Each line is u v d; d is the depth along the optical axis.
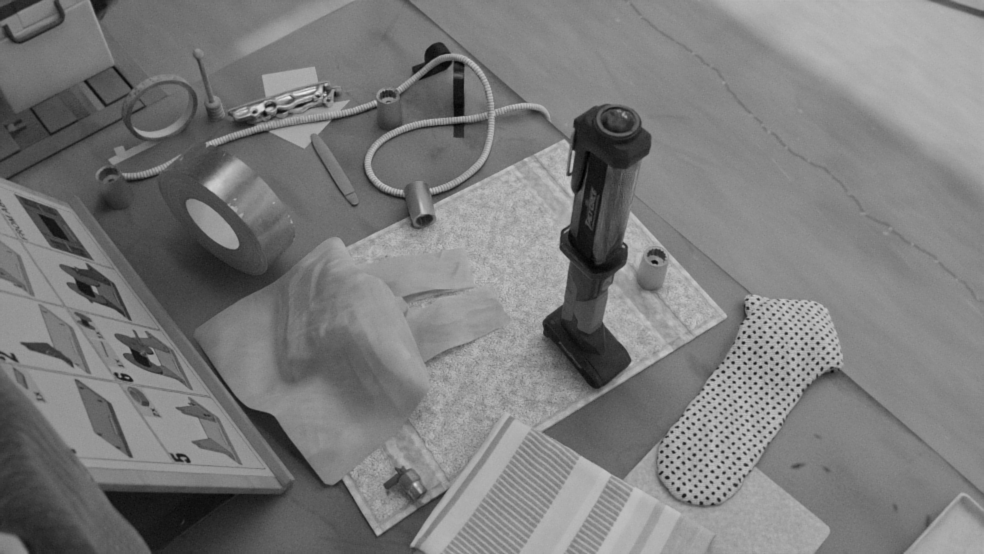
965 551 0.914
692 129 2.324
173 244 1.102
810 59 2.468
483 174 1.170
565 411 0.989
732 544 0.916
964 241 2.152
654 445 0.975
